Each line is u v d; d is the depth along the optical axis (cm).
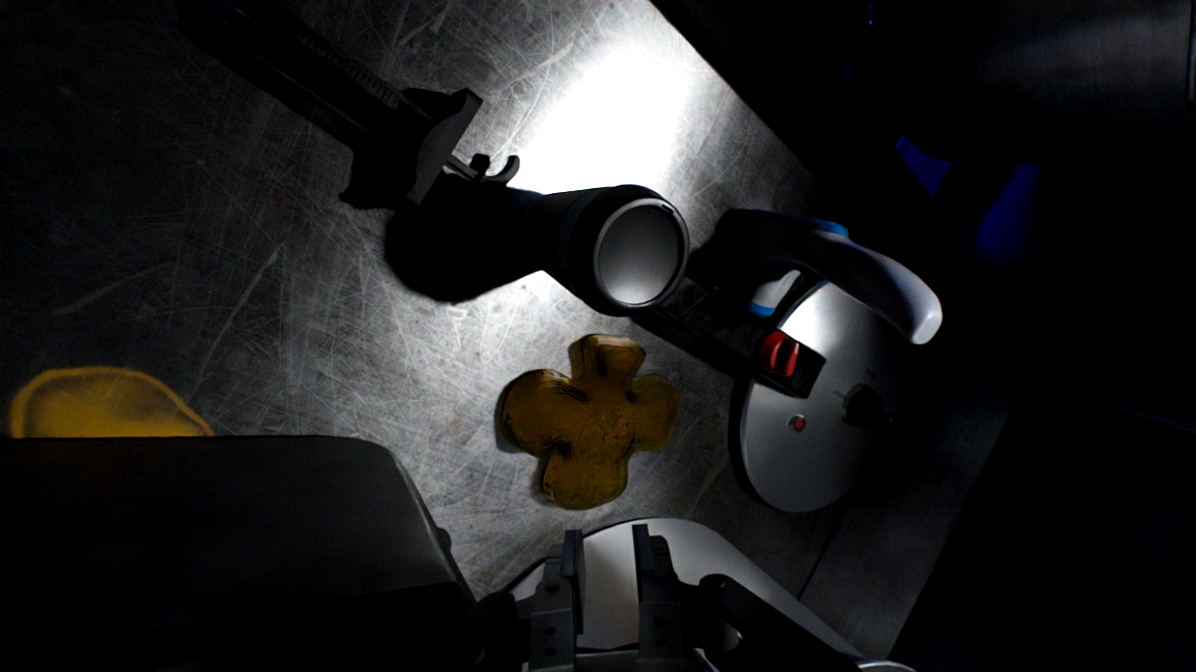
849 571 58.6
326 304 30.8
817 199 48.1
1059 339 55.6
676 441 46.4
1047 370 55.2
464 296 34.5
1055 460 52.0
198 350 28.3
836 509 60.8
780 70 44.6
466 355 35.5
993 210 61.0
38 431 25.9
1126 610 44.8
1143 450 48.0
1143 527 46.0
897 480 59.0
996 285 57.5
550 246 29.0
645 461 45.2
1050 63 37.5
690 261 42.7
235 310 28.7
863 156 51.9
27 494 21.0
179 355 28.0
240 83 26.6
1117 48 34.3
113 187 25.2
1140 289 52.6
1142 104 35.6
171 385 28.1
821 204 48.5
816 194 47.9
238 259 28.2
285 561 20.1
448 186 32.5
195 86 25.8
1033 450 53.6
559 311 38.1
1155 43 32.8
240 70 26.5
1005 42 38.8
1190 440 46.2
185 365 28.2
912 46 43.9
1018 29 37.8
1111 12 33.6
